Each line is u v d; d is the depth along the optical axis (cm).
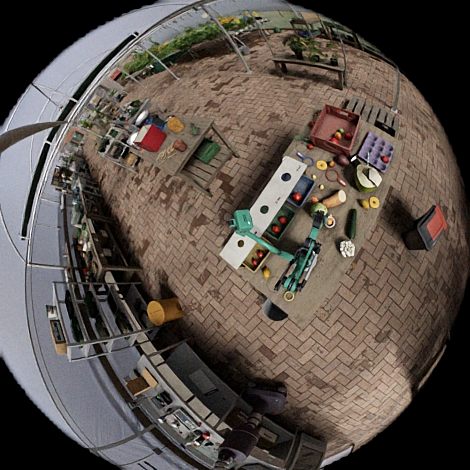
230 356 191.9
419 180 102.8
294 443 99.0
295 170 93.3
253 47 261.7
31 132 15.2
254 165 214.7
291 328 165.1
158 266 271.5
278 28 213.3
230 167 232.2
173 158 174.0
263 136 213.9
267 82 223.6
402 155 115.3
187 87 341.2
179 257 251.9
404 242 114.9
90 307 180.9
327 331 145.6
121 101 684.2
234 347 191.9
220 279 215.3
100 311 179.1
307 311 92.4
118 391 128.2
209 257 227.2
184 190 267.3
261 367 170.8
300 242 101.2
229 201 224.9
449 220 71.5
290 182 94.1
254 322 186.1
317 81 177.2
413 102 77.1
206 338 212.3
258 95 228.4
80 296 211.9
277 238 105.0
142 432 93.0
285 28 212.2
